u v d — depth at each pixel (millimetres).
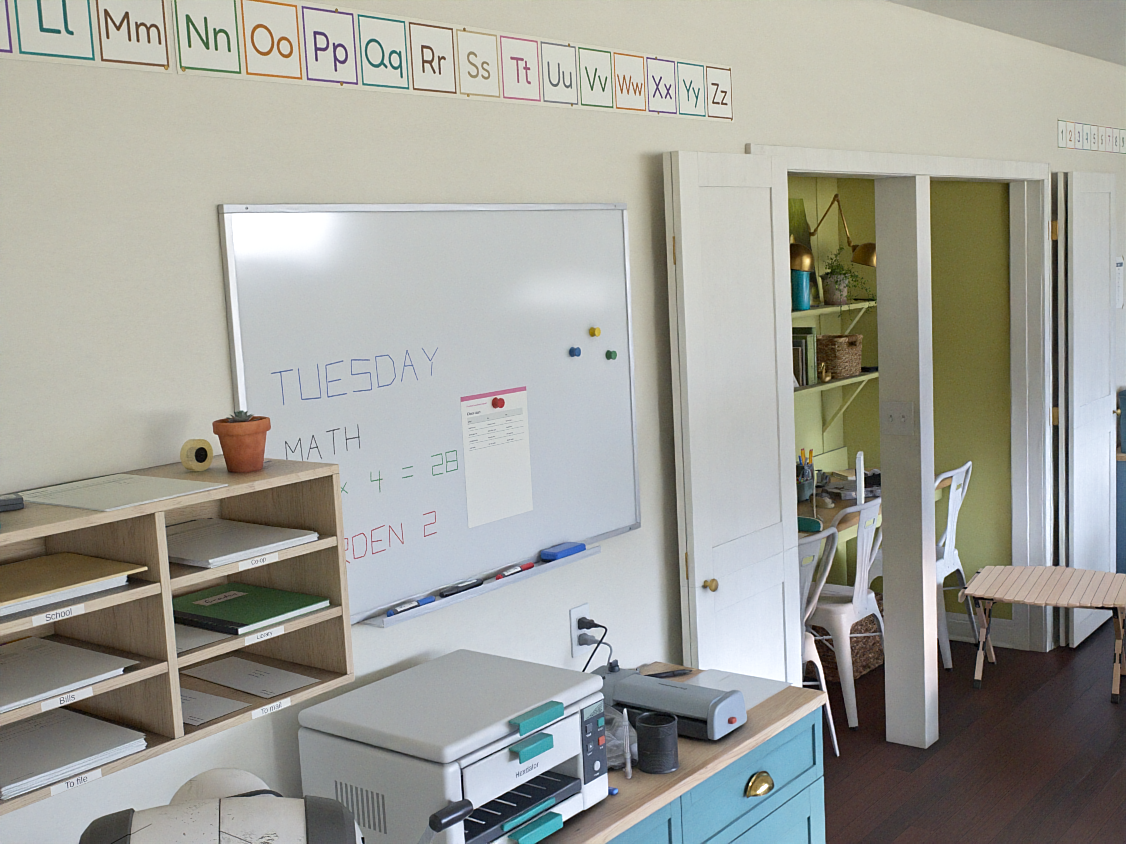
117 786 2175
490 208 2820
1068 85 5800
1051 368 5702
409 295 2646
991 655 5641
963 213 5804
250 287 2336
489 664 2588
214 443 2301
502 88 2858
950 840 4059
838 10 4072
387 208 2583
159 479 2049
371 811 2283
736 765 2782
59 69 2046
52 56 2035
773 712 2958
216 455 2300
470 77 2777
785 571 3724
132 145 2152
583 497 3125
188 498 1904
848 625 5055
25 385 2022
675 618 3477
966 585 5472
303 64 2423
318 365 2466
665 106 3350
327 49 2467
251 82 2335
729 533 3496
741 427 3523
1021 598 5205
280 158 2392
